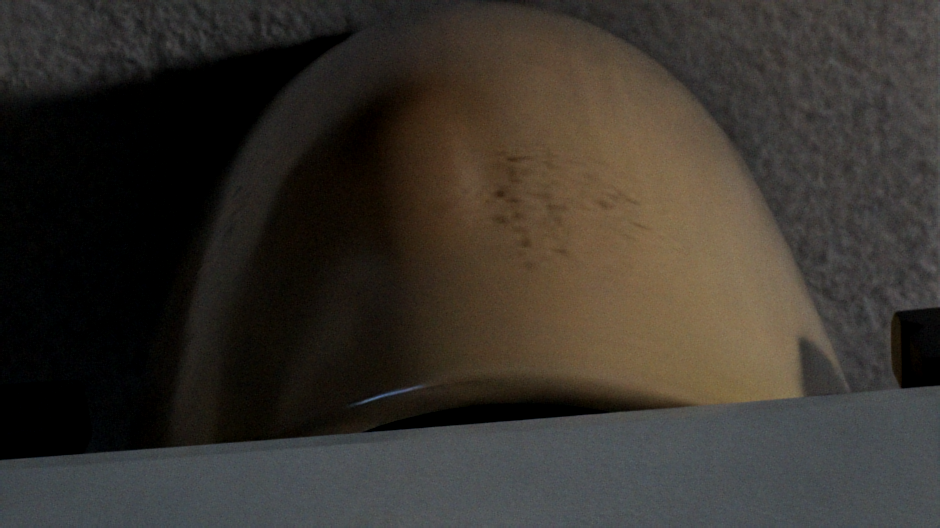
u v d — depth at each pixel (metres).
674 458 0.152
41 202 0.335
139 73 0.329
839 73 0.322
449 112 0.234
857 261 0.329
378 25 0.288
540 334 0.189
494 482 0.152
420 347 0.190
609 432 0.158
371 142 0.231
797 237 0.329
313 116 0.249
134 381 0.342
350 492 0.153
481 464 0.155
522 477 0.152
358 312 0.198
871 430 0.153
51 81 0.330
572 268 0.200
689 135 0.246
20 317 0.341
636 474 0.151
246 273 0.219
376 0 0.323
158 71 0.328
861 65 0.321
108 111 0.331
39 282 0.339
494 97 0.237
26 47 0.329
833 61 0.321
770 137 0.325
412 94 0.241
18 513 0.156
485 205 0.211
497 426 0.164
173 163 0.332
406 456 0.158
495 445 0.158
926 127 0.323
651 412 0.163
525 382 0.184
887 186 0.326
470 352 0.188
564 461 0.154
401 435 0.164
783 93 0.323
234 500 0.154
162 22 0.326
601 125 0.233
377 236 0.210
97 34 0.327
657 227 0.212
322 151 0.235
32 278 0.339
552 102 0.237
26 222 0.336
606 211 0.212
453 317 0.193
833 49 0.321
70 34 0.328
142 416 0.220
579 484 0.150
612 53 0.266
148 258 0.337
